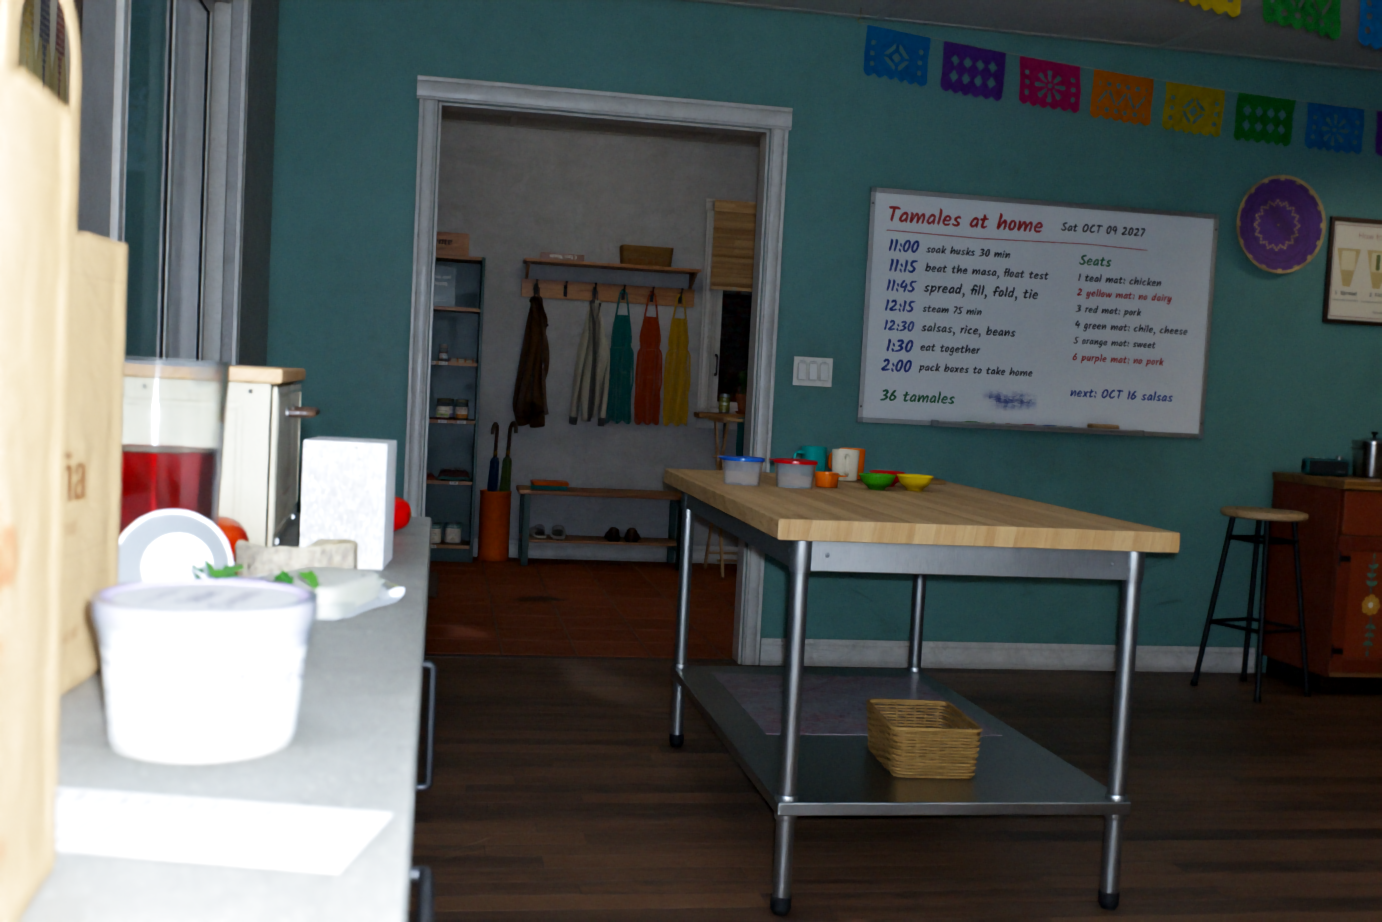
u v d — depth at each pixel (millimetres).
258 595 772
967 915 3046
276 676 735
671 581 7923
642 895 3066
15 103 456
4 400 456
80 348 847
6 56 442
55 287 525
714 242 8643
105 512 909
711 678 4178
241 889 550
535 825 3505
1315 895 3285
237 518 1464
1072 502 5872
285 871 572
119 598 740
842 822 3659
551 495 8623
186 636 705
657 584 7777
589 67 5406
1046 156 5747
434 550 8246
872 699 3467
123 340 925
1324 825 3851
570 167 8505
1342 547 5568
